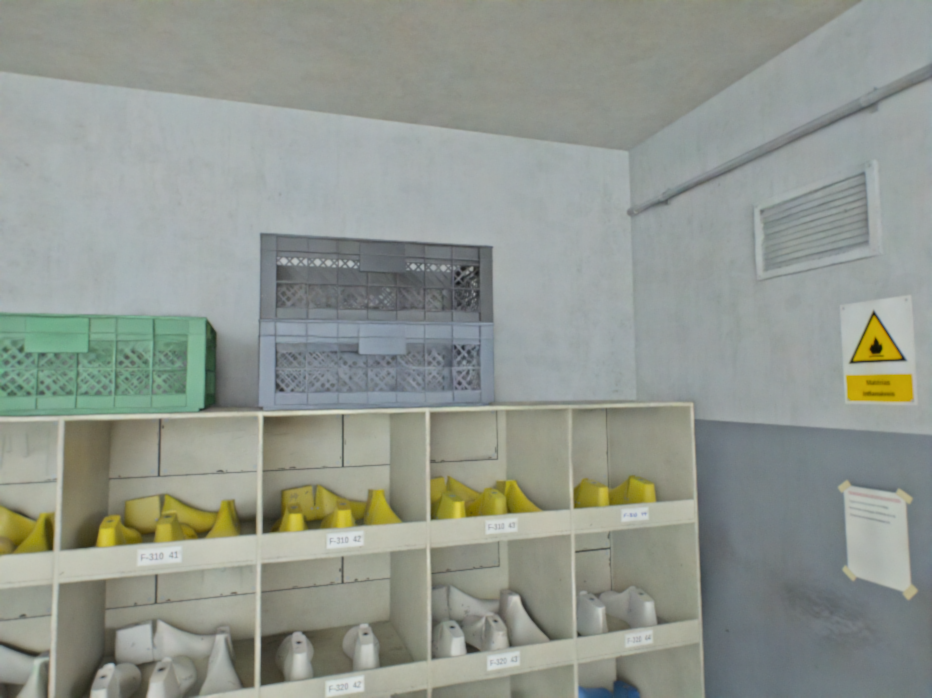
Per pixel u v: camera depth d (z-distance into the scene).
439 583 1.966
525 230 2.205
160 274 1.820
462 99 1.927
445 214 2.114
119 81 1.791
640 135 2.220
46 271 1.729
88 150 1.784
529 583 1.882
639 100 1.947
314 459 1.872
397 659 1.631
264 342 1.475
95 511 1.556
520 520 1.597
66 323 1.339
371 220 2.032
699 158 1.984
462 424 2.028
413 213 2.079
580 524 1.650
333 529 1.449
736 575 1.810
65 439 1.304
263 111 1.948
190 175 1.866
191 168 1.868
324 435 1.887
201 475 1.771
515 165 2.212
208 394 1.529
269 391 1.470
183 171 1.861
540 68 1.745
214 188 1.885
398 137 2.082
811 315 1.576
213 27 1.530
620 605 1.898
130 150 1.819
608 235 2.312
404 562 1.737
